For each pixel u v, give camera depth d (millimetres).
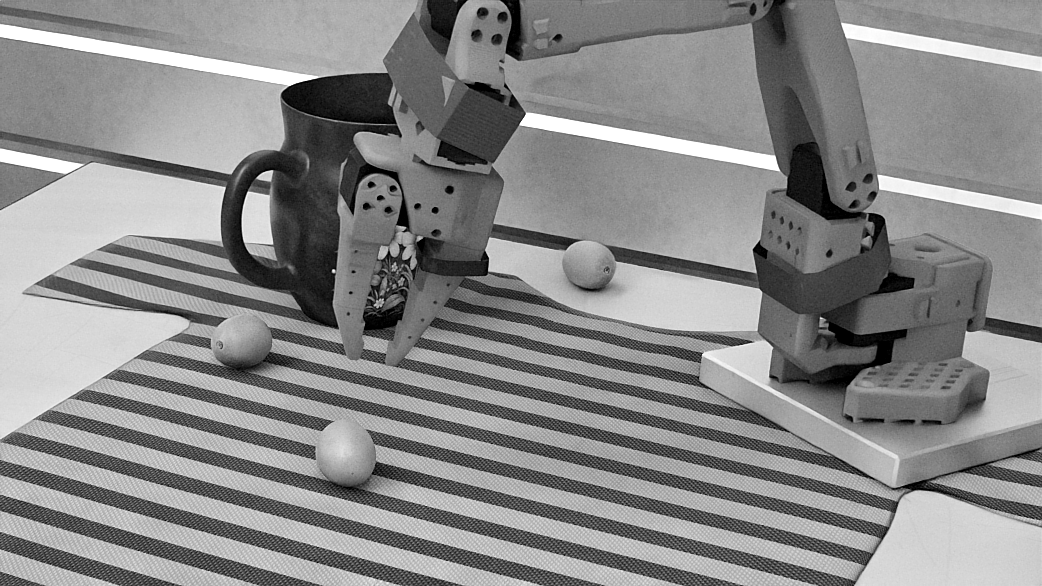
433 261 1034
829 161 1091
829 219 1116
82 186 1456
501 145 1002
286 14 1436
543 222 1420
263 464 1080
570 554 1018
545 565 1006
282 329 1246
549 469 1102
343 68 1438
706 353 1214
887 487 1115
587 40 1016
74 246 1349
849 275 1120
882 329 1154
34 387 1147
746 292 1371
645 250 1403
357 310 1039
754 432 1165
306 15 1432
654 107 1375
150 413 1124
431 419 1147
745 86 1353
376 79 1284
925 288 1163
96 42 1491
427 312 1046
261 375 1182
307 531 1017
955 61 1307
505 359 1231
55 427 1100
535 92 1397
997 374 1219
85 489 1037
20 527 994
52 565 964
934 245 1187
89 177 1474
